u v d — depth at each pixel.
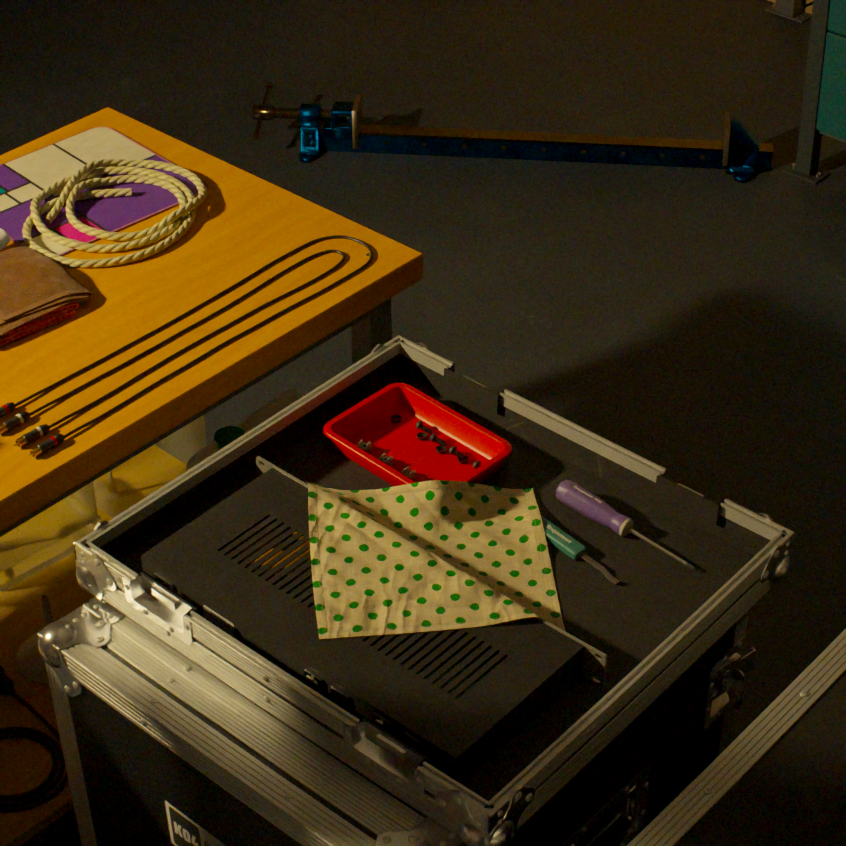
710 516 2.000
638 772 1.923
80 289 2.279
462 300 3.699
